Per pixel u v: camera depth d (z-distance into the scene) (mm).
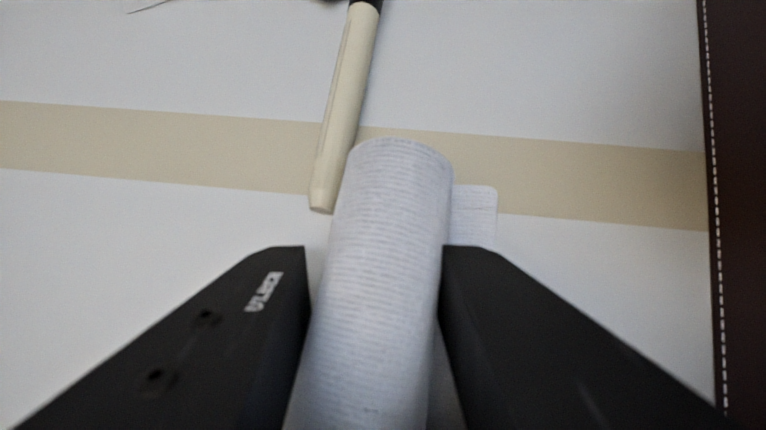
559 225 122
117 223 130
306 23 151
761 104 108
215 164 135
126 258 126
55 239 129
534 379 53
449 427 106
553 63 140
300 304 91
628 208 122
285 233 126
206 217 129
